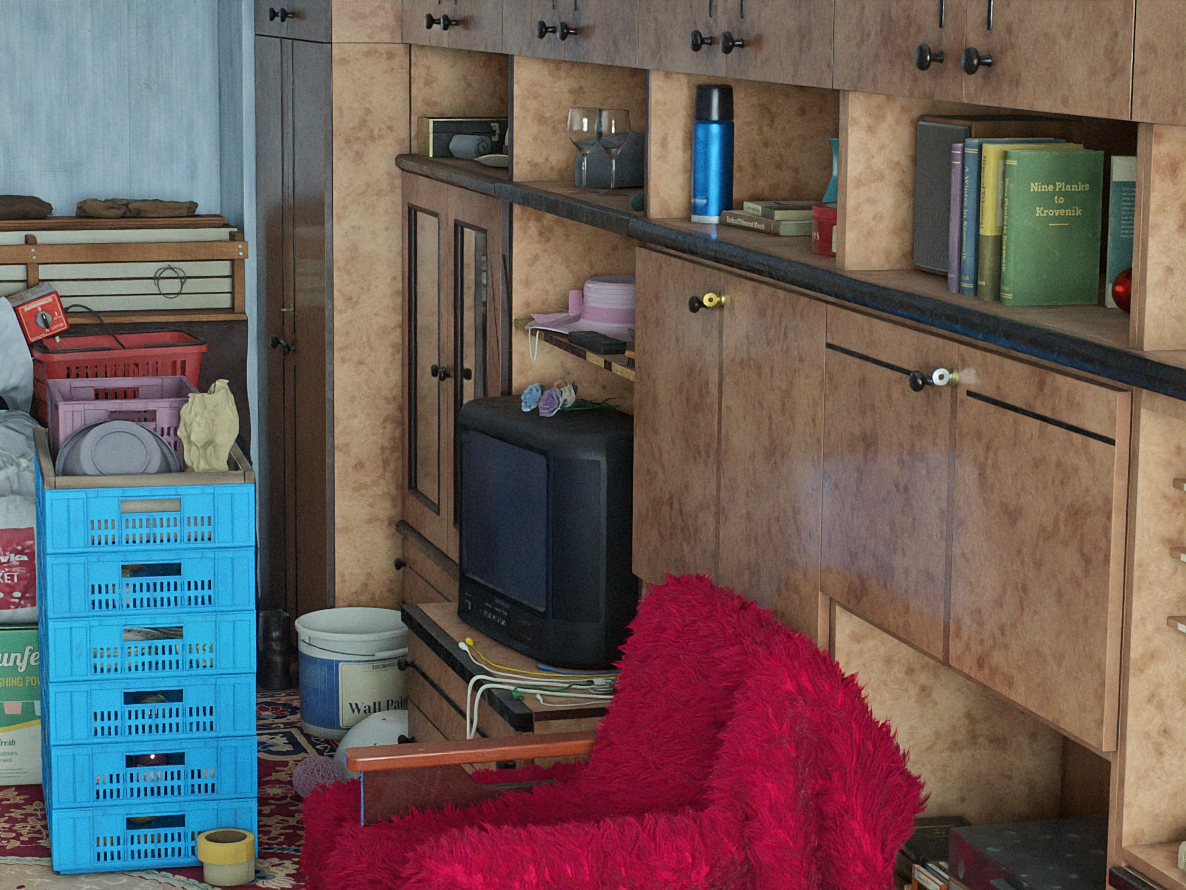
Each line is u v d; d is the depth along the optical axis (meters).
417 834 4.258
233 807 5.493
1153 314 3.172
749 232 4.615
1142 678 3.245
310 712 6.458
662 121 4.847
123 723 5.416
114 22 7.604
